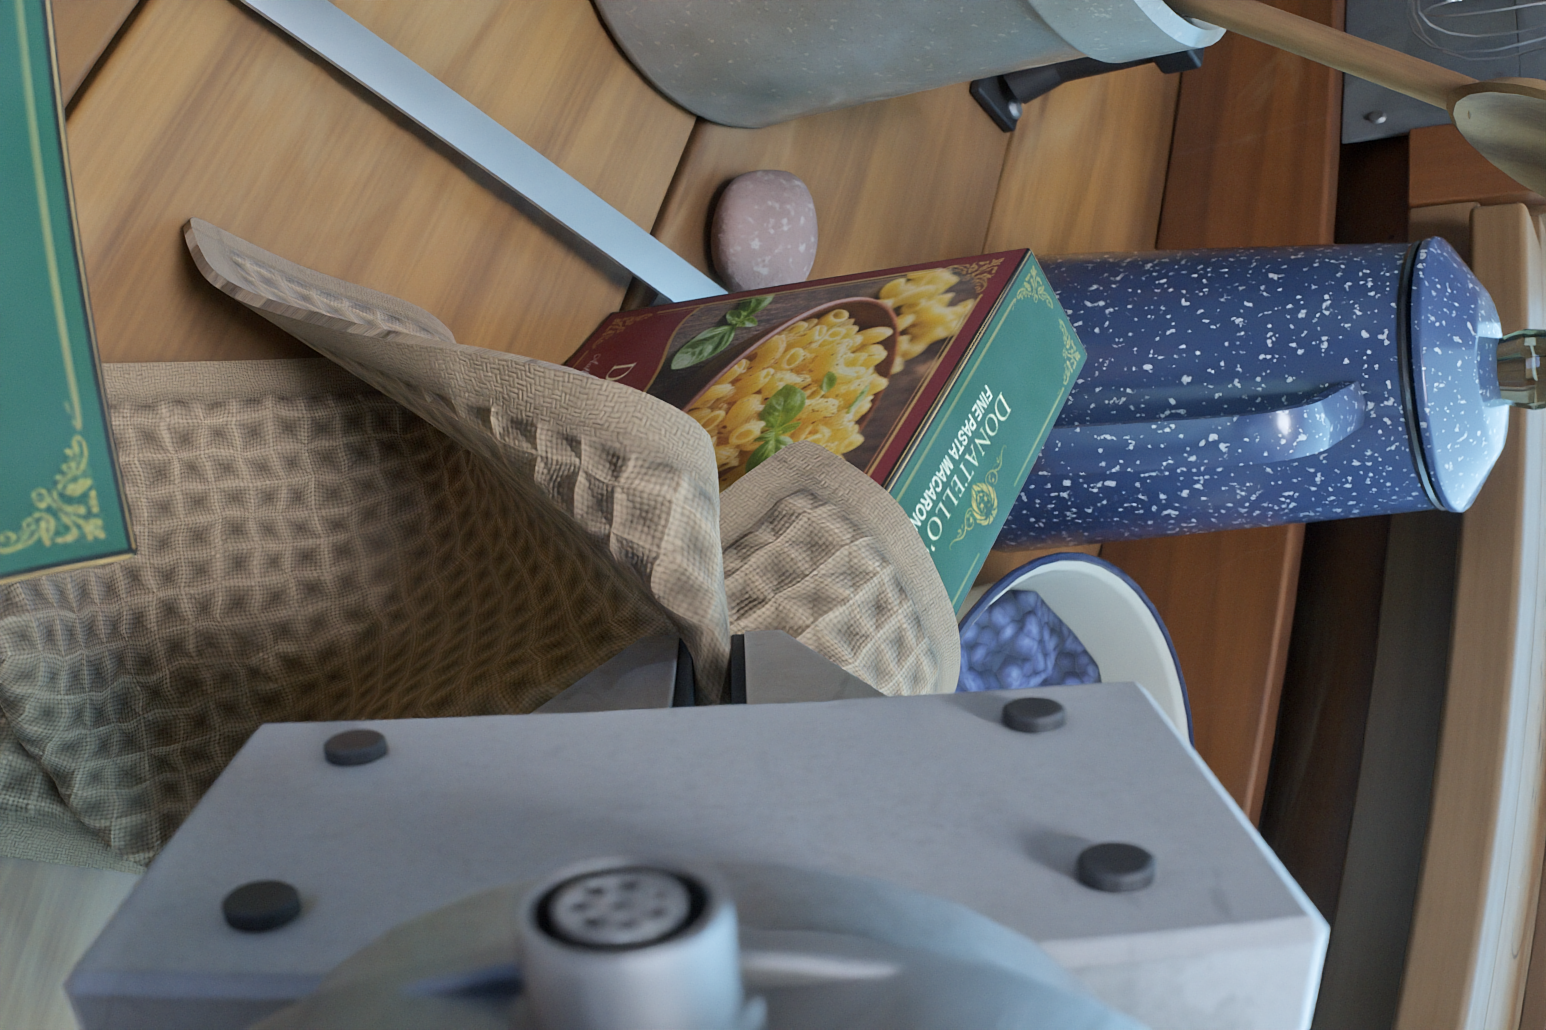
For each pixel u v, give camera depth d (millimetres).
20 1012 240
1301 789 534
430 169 328
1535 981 519
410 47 322
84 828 252
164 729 261
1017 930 93
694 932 56
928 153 509
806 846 107
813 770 121
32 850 243
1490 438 409
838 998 64
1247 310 423
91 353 134
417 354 204
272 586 288
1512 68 613
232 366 282
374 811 115
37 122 128
